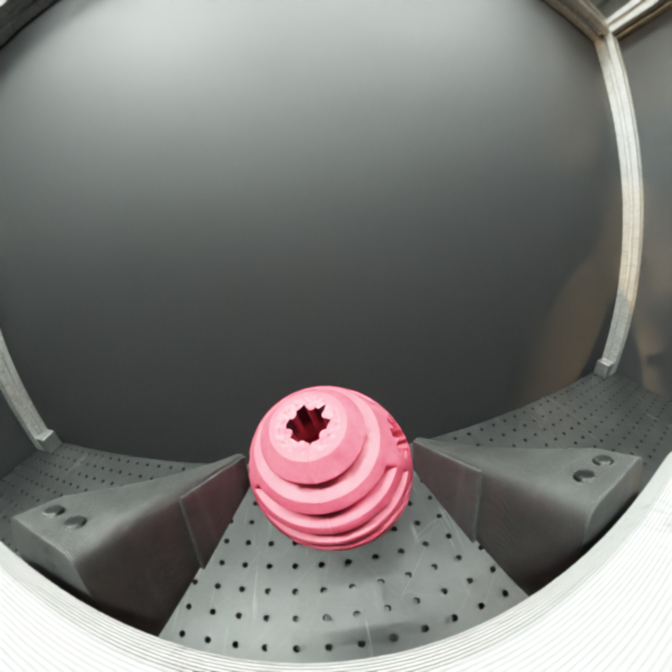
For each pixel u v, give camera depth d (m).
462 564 0.116
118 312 0.177
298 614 0.092
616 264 0.233
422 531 0.159
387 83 0.134
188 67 0.099
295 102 0.136
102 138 0.107
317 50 0.113
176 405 0.222
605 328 0.281
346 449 0.060
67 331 0.170
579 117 0.135
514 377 0.268
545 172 0.172
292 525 0.058
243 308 0.196
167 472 0.231
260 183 0.162
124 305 0.176
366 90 0.136
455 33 0.101
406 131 0.155
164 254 0.169
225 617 0.080
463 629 0.063
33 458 0.160
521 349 0.253
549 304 0.236
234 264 0.182
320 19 0.094
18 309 0.138
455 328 0.228
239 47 0.100
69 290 0.155
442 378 0.248
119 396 0.209
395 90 0.137
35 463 0.153
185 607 0.079
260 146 0.149
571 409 0.250
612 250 0.222
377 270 0.199
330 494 0.057
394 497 0.068
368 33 0.105
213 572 0.118
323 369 0.226
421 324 0.222
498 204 0.186
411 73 0.129
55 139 0.083
